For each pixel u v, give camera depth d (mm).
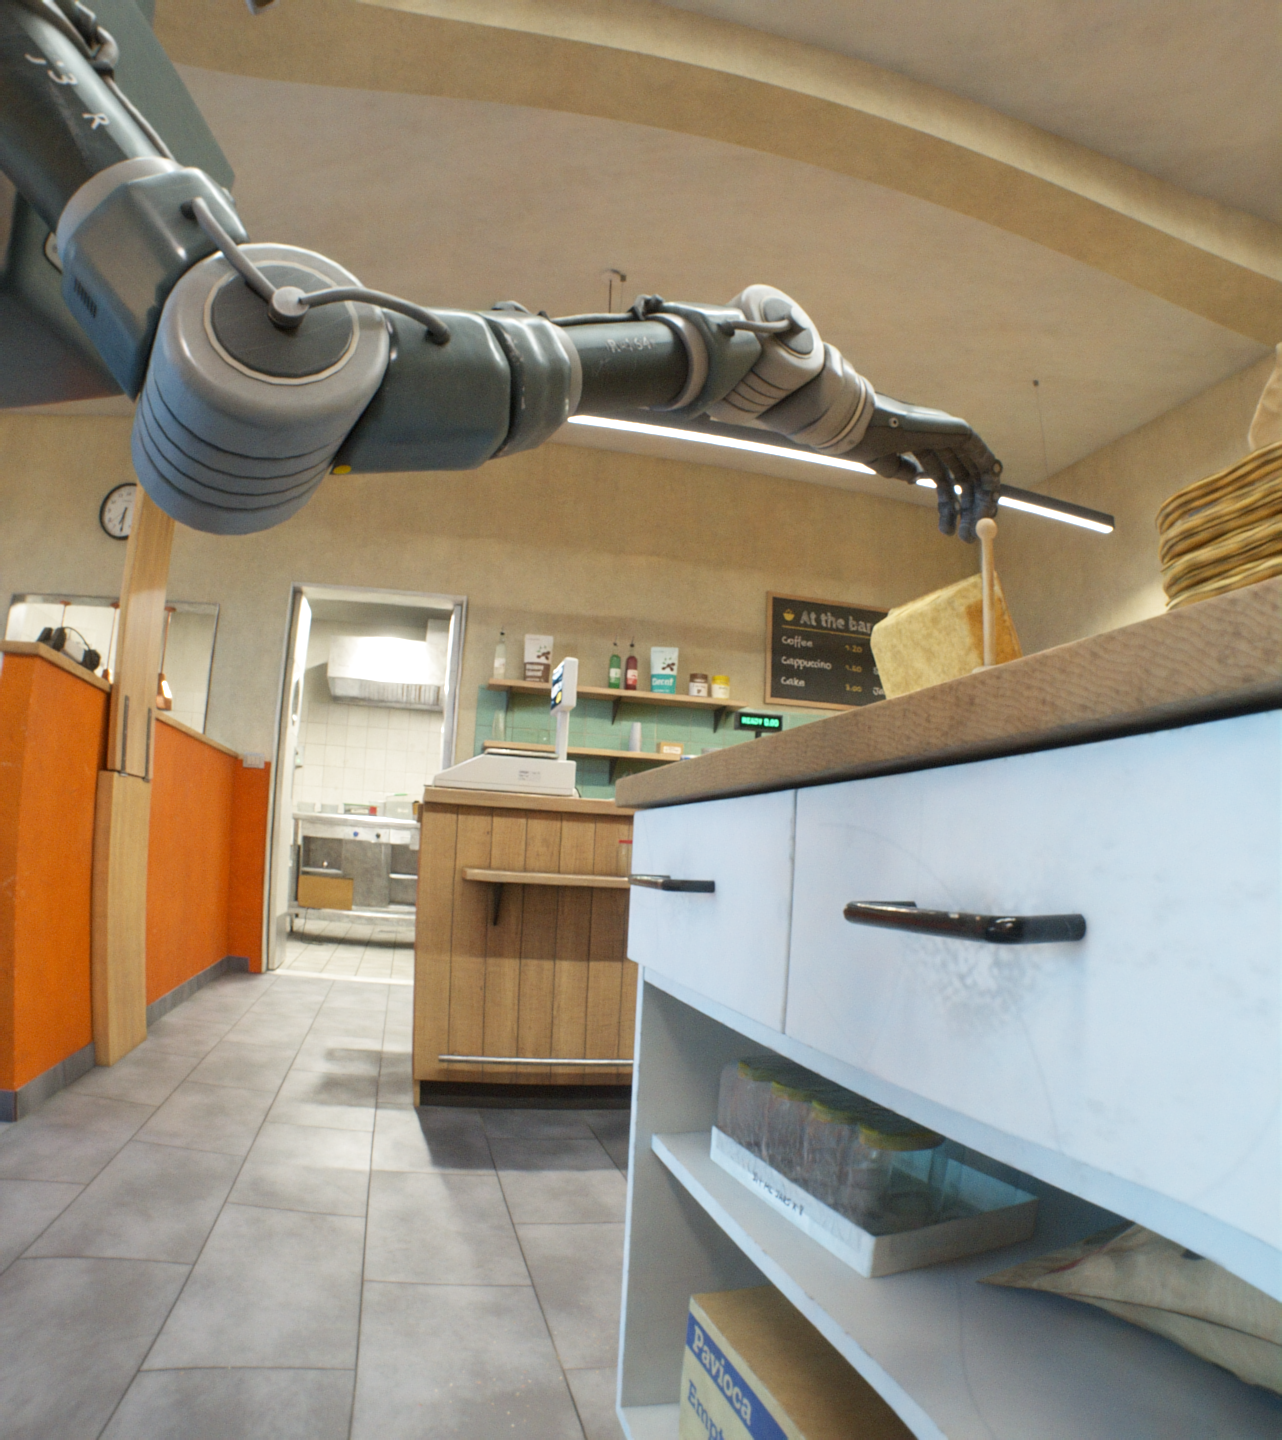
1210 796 238
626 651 5243
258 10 582
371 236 3213
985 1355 426
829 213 3001
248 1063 2679
